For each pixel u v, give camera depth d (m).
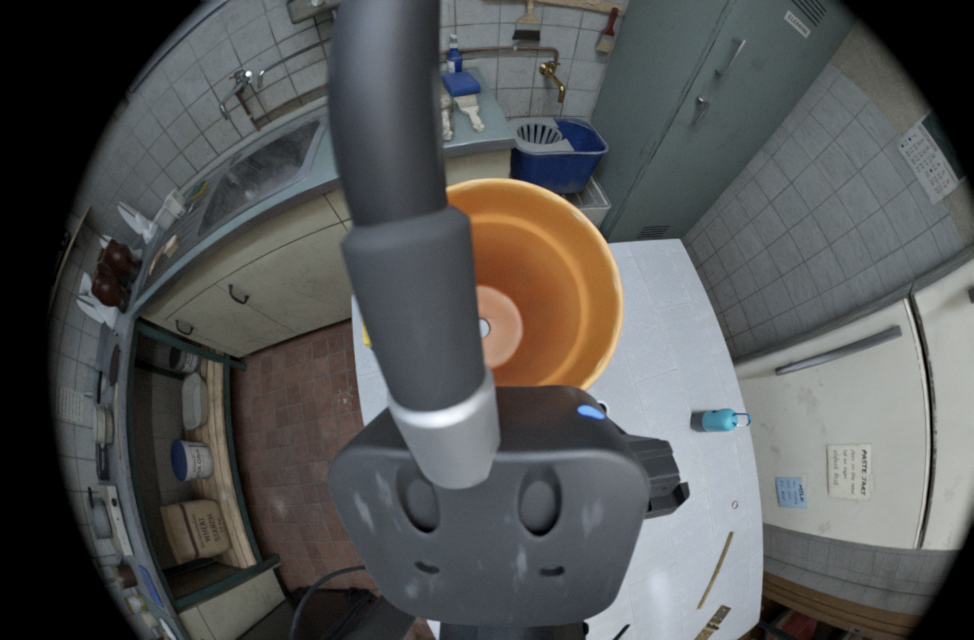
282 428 1.114
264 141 0.528
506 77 0.751
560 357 0.194
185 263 0.395
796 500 0.463
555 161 0.886
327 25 0.292
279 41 0.241
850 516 0.275
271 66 0.254
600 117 0.945
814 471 0.415
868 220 0.380
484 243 0.202
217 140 0.412
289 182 0.474
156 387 0.648
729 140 0.674
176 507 0.468
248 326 0.882
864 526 0.223
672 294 0.599
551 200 0.160
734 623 0.394
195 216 0.441
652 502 0.115
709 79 0.430
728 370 0.567
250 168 0.558
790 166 0.625
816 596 0.476
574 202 1.334
